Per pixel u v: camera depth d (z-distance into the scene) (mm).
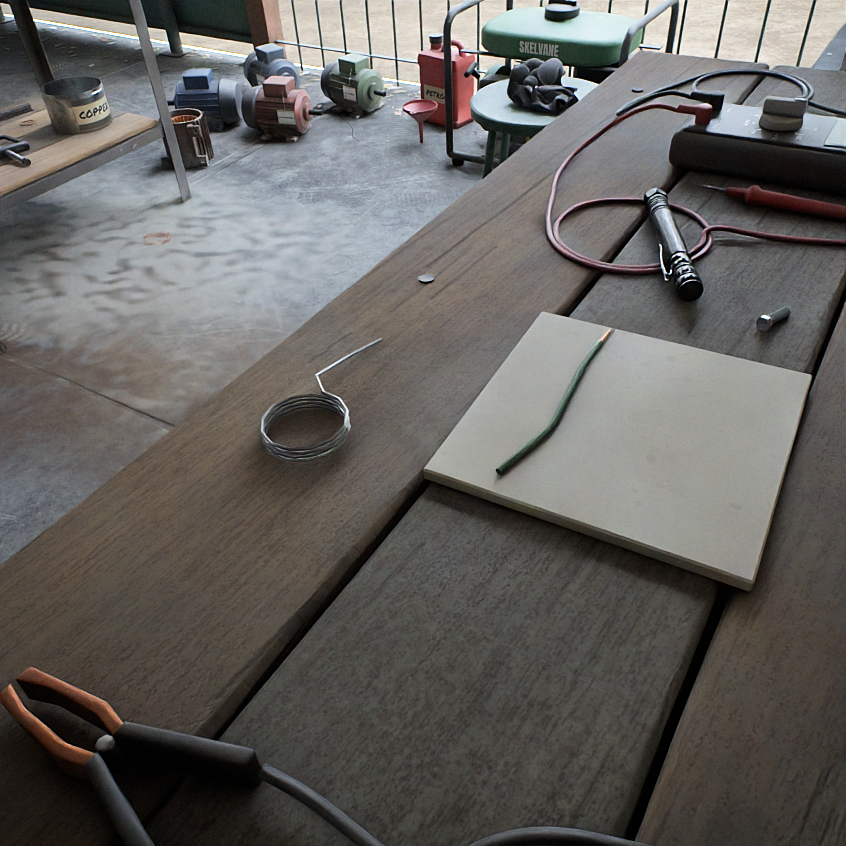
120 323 2009
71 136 2284
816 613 313
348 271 2159
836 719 280
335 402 411
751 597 320
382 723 286
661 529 339
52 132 2307
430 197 2483
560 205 590
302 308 2027
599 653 303
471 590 328
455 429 394
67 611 329
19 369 1876
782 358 437
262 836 258
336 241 2291
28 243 2358
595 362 431
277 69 3092
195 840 259
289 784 261
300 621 322
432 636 312
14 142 2240
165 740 265
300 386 438
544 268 522
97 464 1613
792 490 363
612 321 472
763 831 253
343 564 342
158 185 2636
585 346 442
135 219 2452
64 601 333
